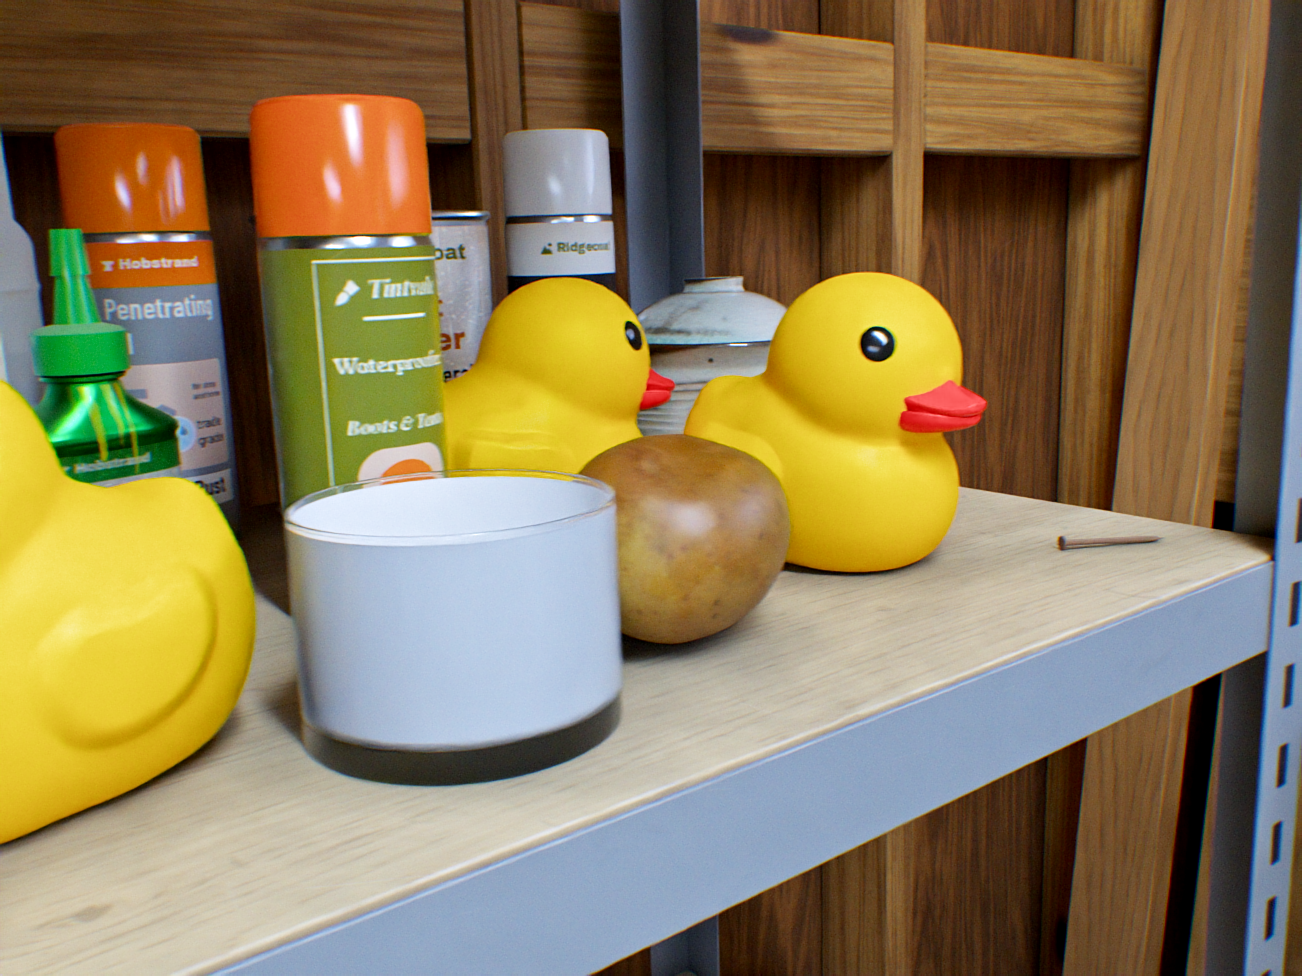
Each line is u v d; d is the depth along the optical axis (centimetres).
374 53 73.1
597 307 55.3
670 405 63.6
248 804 32.0
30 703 28.5
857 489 49.4
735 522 40.3
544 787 32.5
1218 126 116.5
